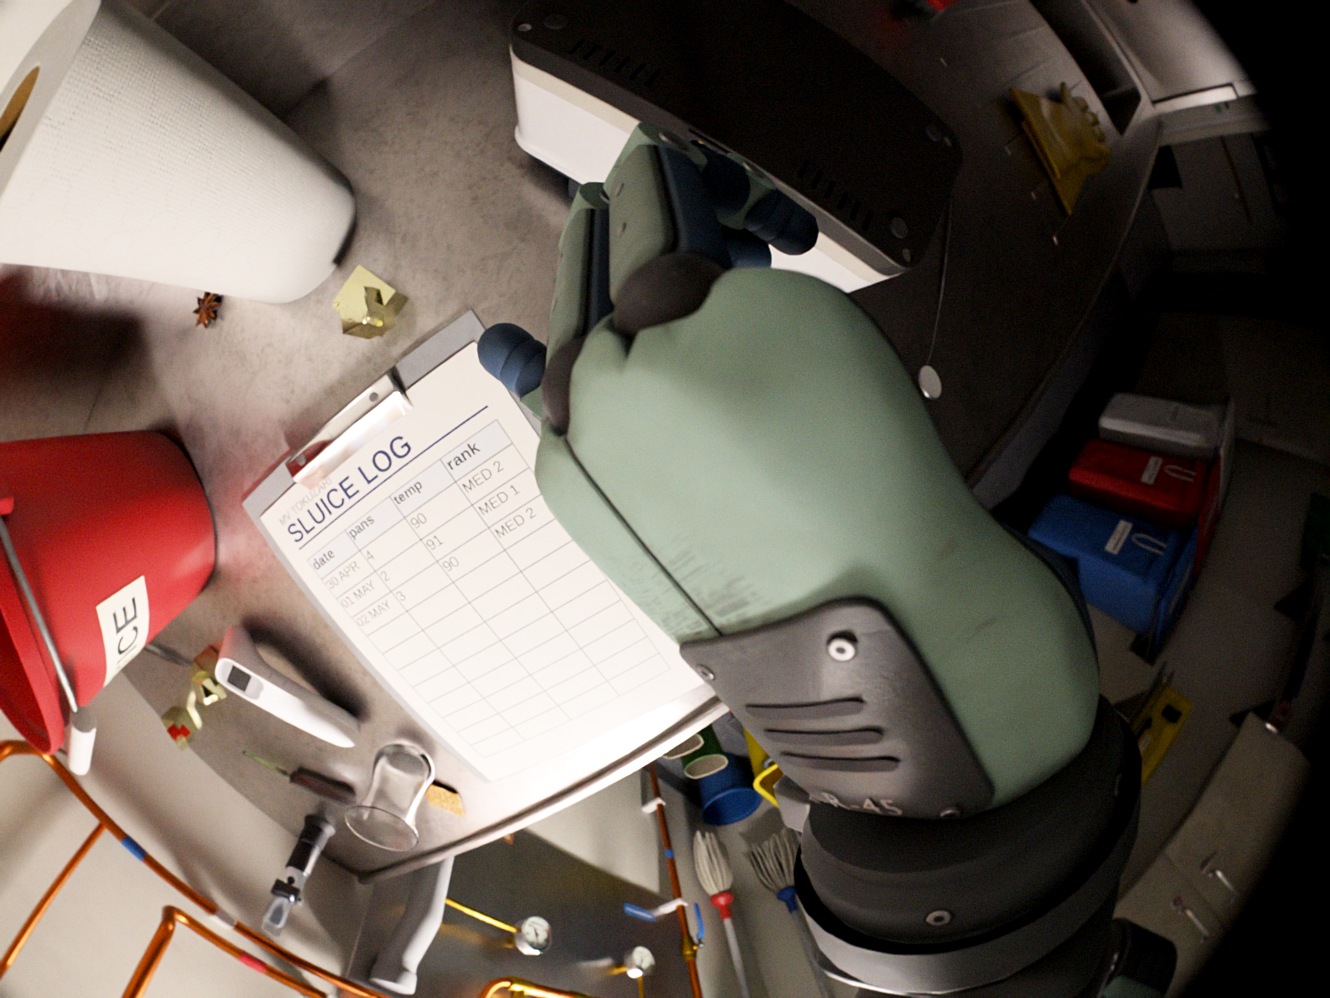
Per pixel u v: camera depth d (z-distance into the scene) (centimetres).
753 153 13.6
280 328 25.7
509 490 28.6
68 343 18.3
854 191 14.0
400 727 33.7
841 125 13.2
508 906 55.3
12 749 10.9
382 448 27.6
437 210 24.4
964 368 27.7
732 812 134.8
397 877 46.3
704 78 12.7
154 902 17.7
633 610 30.9
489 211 24.6
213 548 28.8
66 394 21.1
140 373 25.4
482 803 36.3
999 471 124.8
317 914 32.7
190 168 9.8
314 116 21.6
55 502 13.4
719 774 136.0
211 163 10.7
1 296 9.4
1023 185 22.9
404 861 39.5
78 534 14.7
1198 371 55.6
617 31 12.0
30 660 9.2
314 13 14.0
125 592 18.0
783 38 12.1
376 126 22.4
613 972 54.1
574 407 5.1
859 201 14.1
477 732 33.4
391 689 32.4
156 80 5.7
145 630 20.6
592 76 12.7
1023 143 21.5
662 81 12.8
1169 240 86.6
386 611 30.4
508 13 20.1
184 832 27.5
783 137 13.4
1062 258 24.6
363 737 34.1
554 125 17.7
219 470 27.9
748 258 8.5
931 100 21.4
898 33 19.4
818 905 5.3
